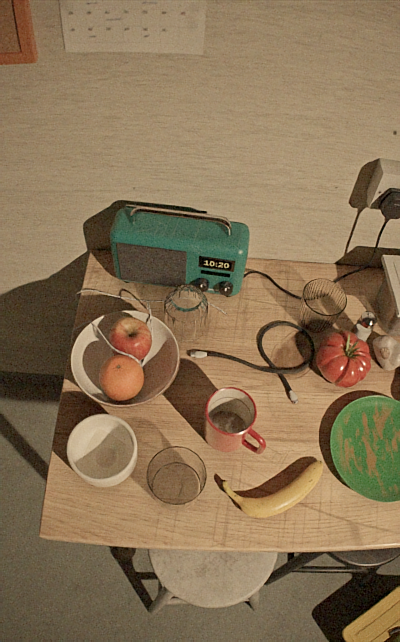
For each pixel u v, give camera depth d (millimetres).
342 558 968
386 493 752
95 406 828
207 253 850
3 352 1445
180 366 880
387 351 868
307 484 740
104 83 693
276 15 591
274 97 708
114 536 708
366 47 620
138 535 712
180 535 716
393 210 799
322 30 605
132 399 805
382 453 798
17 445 1518
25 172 847
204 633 1235
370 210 902
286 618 1266
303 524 733
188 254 858
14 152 806
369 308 976
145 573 1326
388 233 953
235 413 826
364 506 751
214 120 750
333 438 798
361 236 966
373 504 753
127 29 615
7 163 827
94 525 716
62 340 1367
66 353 1433
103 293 953
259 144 787
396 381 884
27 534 1362
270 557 967
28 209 928
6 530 1362
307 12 583
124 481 758
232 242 846
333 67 655
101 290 965
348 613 1274
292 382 874
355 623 1128
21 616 1220
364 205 892
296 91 696
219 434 723
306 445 808
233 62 660
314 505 751
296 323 946
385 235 958
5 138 779
